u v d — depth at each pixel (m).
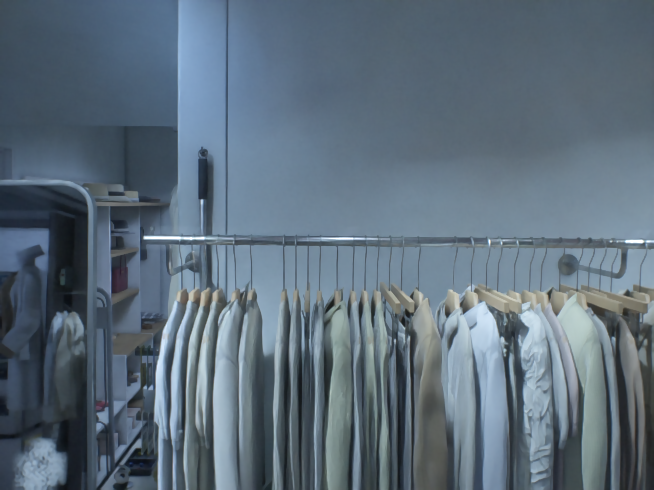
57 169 4.280
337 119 1.922
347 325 1.424
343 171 1.933
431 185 1.943
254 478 1.568
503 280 1.968
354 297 1.552
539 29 1.921
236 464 1.359
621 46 1.931
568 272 1.965
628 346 1.441
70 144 4.506
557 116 1.940
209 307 1.564
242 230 1.936
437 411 1.400
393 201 1.943
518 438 1.475
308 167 1.929
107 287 4.422
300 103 1.916
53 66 2.202
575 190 1.956
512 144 1.942
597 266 1.973
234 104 1.911
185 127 1.911
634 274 1.978
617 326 1.496
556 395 1.401
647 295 1.576
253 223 1.935
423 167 1.939
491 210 1.953
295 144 1.923
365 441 1.402
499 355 1.396
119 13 1.988
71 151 4.527
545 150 1.946
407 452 1.417
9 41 2.089
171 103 2.392
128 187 5.827
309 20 1.901
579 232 1.965
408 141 1.932
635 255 1.975
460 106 1.930
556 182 1.953
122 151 5.754
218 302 1.559
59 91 2.322
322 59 1.909
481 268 1.964
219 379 1.362
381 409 1.424
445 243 1.581
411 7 1.906
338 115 1.921
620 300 1.549
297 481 1.400
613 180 1.957
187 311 1.491
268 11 1.896
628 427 1.423
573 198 1.958
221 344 1.378
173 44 2.114
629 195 1.962
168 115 2.457
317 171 1.931
